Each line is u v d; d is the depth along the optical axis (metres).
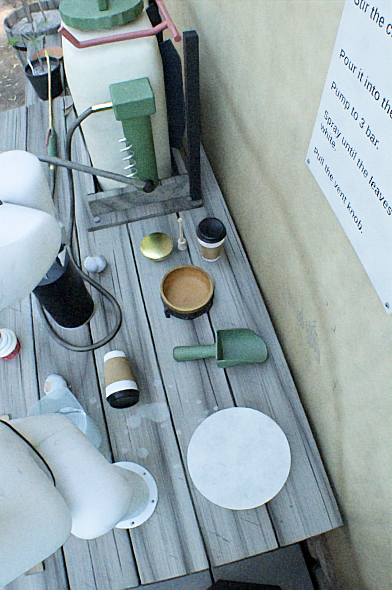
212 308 0.900
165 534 0.681
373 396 0.509
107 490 0.448
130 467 0.730
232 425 0.693
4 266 0.372
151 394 0.809
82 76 0.709
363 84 0.348
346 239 0.489
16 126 1.218
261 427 0.691
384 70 0.313
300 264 0.667
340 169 0.438
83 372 0.830
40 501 0.363
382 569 0.577
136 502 0.579
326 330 0.622
